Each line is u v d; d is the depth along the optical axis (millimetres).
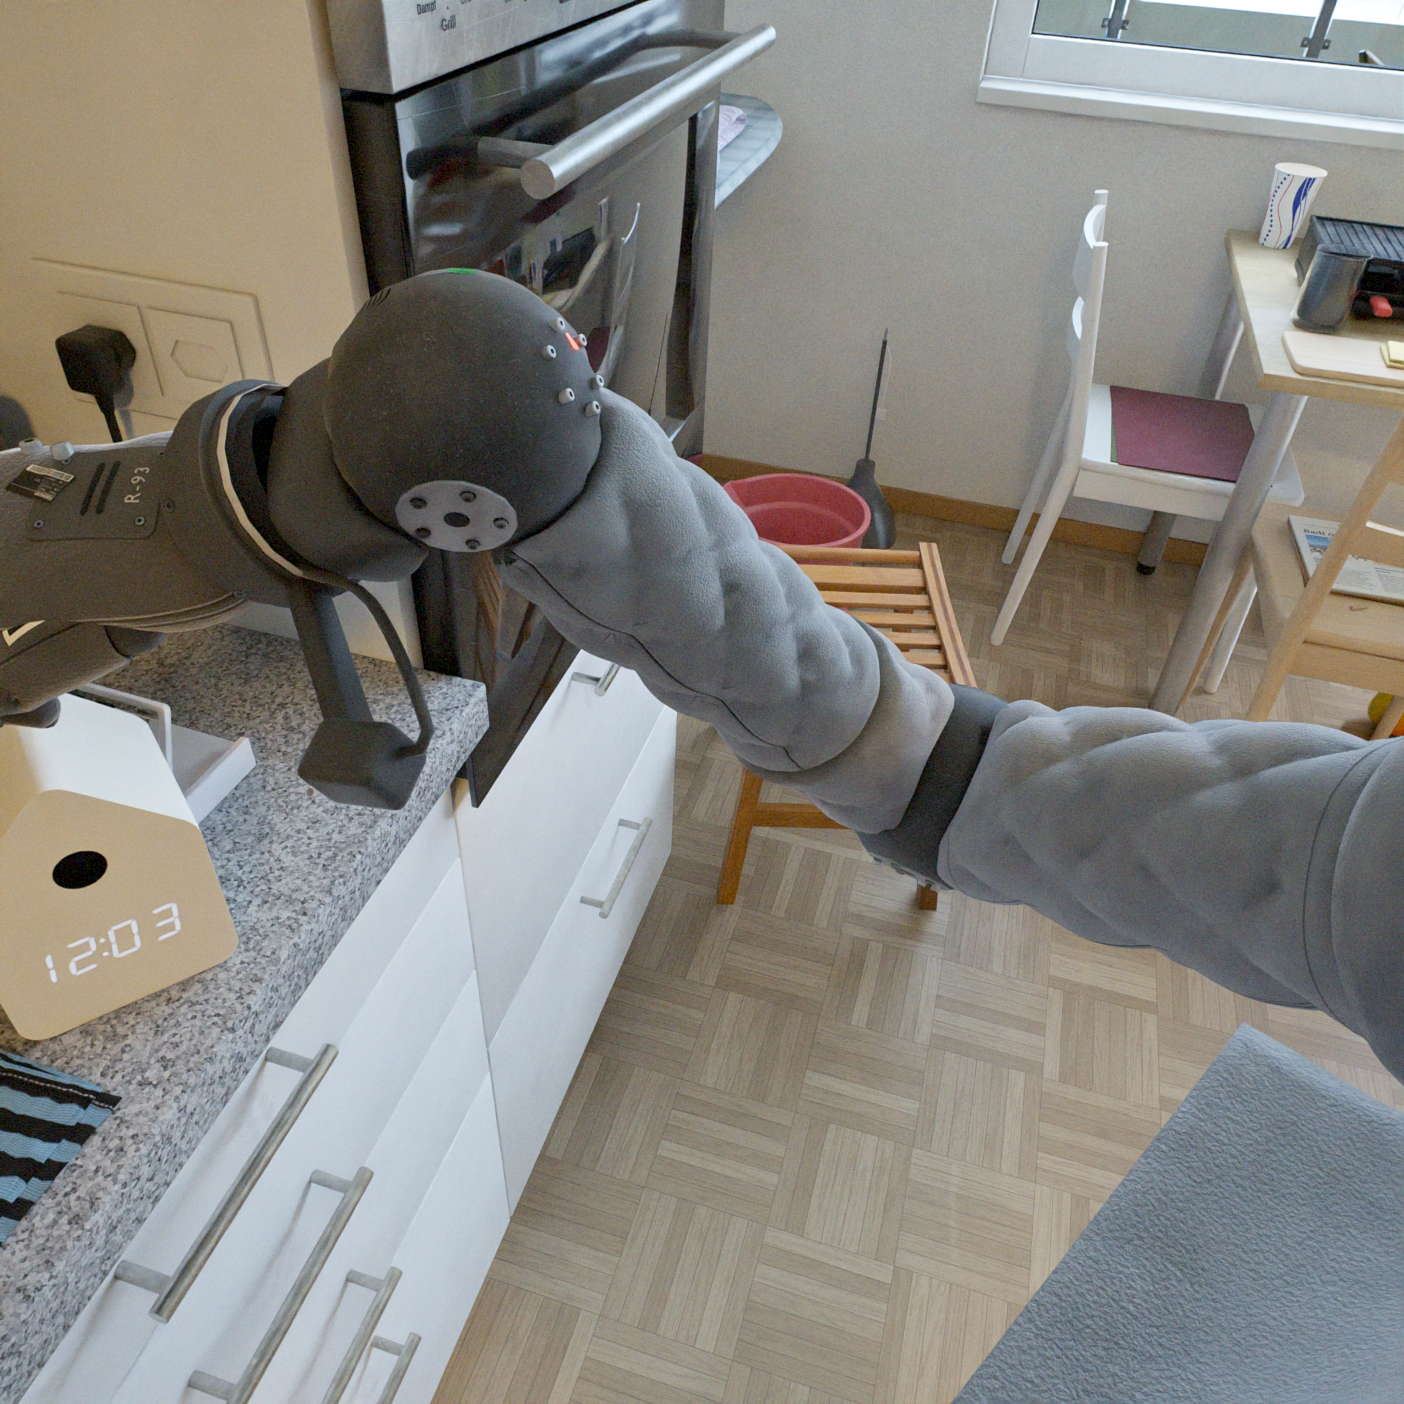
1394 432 1394
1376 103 2064
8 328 677
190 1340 632
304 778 277
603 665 1133
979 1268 1340
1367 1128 176
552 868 1116
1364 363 1627
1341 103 2079
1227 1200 166
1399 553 1487
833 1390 1230
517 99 648
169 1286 541
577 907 1242
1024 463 2599
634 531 310
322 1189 757
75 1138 482
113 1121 492
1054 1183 1428
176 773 638
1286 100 2100
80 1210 462
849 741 425
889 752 438
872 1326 1284
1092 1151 1464
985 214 2297
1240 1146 174
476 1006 983
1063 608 2457
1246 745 336
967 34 2115
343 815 642
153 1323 591
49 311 651
